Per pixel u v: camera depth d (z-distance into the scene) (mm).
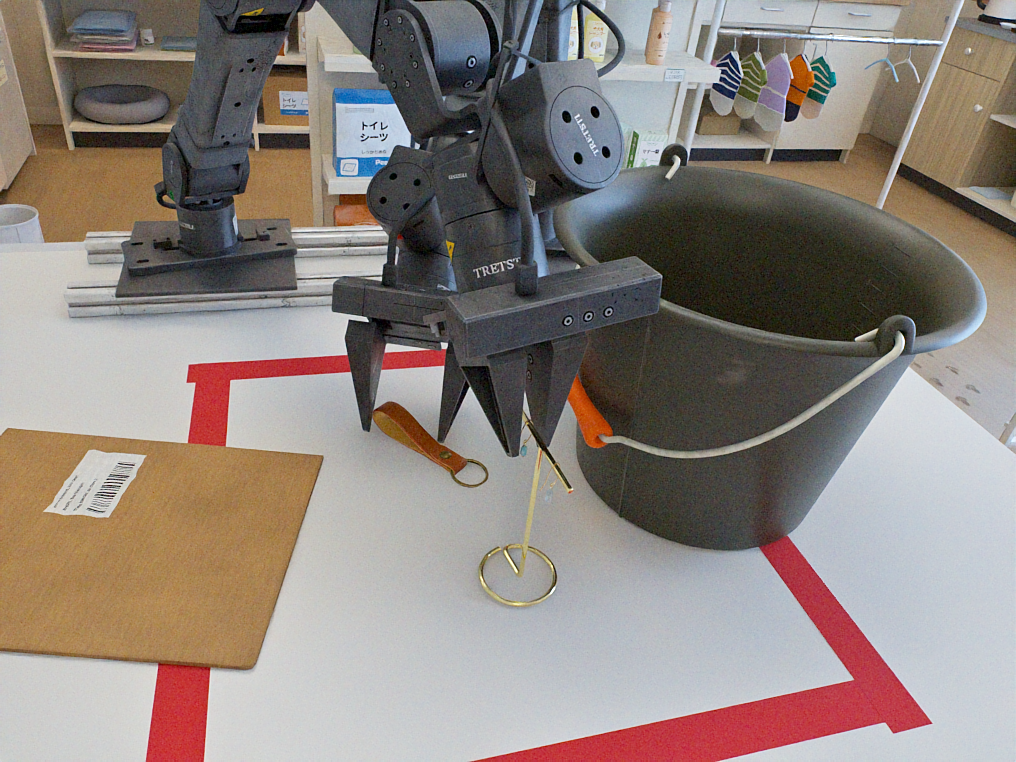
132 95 3563
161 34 3543
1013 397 2419
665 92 2485
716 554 637
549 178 418
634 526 655
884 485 732
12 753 452
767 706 524
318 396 764
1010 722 532
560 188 423
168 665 508
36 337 802
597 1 2085
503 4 702
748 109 2579
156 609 538
